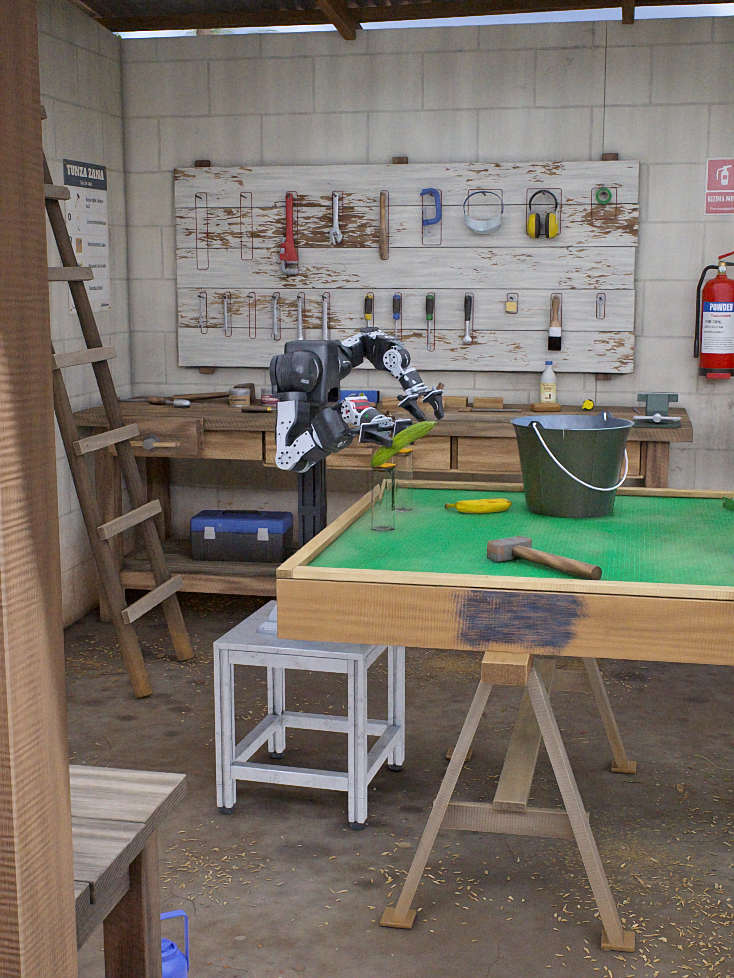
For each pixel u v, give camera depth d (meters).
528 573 2.753
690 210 5.199
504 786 2.886
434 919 2.885
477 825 2.847
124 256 5.673
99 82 5.351
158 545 4.717
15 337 0.929
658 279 5.269
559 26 5.183
